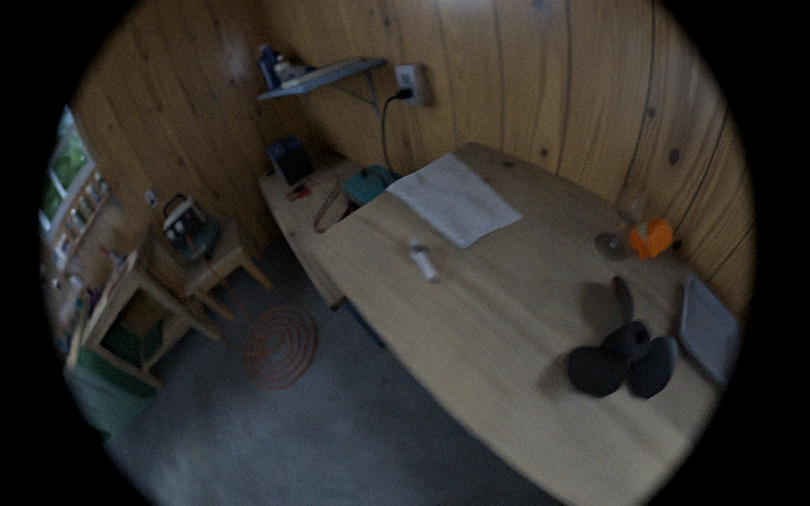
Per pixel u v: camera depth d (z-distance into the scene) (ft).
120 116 1.670
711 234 0.407
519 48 0.907
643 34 0.275
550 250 0.955
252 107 3.888
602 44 0.507
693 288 0.495
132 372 2.427
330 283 2.338
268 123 4.346
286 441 2.647
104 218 2.193
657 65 0.324
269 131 4.468
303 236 2.915
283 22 2.457
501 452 0.498
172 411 2.807
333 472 2.276
